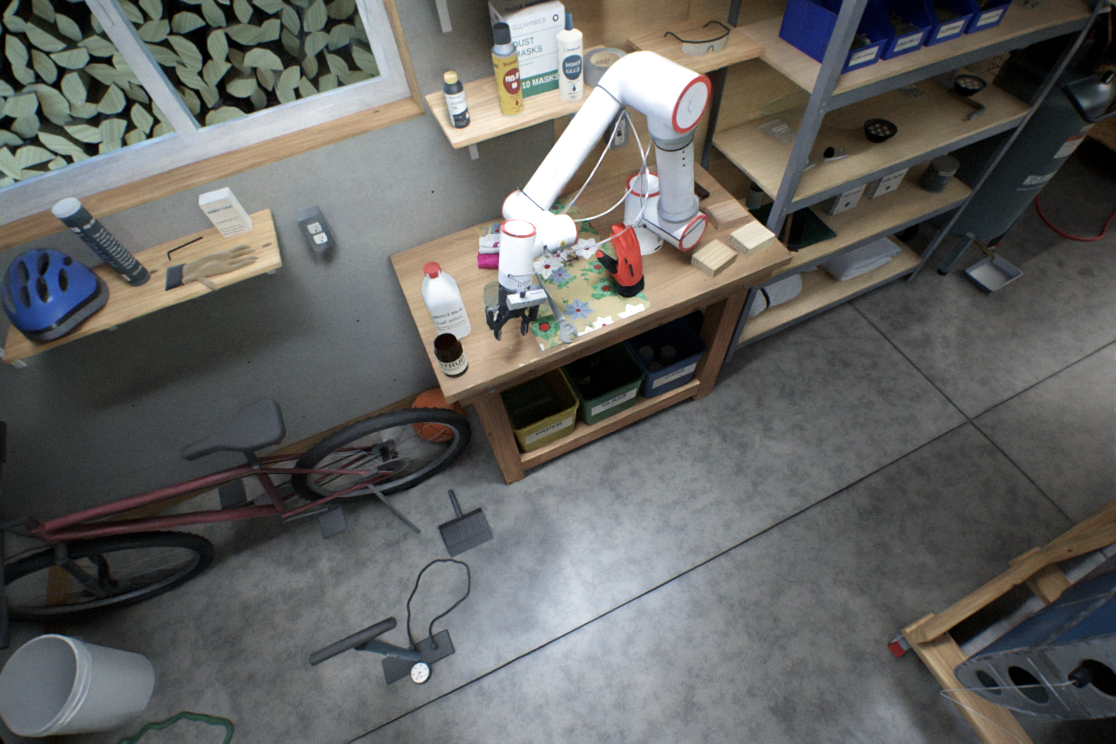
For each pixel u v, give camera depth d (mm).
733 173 2115
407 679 1811
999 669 1296
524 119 1267
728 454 2208
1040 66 1932
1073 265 2668
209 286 1243
